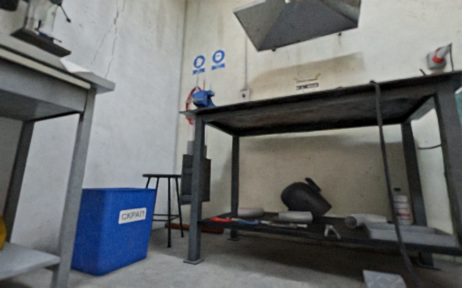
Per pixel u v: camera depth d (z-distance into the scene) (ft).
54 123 4.433
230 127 5.623
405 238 2.799
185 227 6.488
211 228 6.204
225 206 6.529
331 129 5.116
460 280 3.421
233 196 5.797
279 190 5.938
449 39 4.953
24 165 3.708
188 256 4.028
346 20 5.487
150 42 7.015
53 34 4.531
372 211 4.959
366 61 5.615
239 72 7.225
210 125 4.929
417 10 5.338
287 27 5.990
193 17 8.655
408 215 4.033
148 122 6.698
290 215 4.017
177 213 7.217
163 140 7.232
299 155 5.887
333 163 5.493
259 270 3.679
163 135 7.248
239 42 7.458
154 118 6.936
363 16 5.860
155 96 7.045
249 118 4.789
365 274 2.407
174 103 7.874
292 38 6.104
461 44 4.842
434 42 5.065
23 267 2.364
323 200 4.463
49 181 4.286
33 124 3.860
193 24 8.580
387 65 5.391
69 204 2.809
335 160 5.486
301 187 4.604
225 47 7.667
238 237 5.707
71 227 2.806
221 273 3.535
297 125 5.315
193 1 8.831
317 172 5.613
